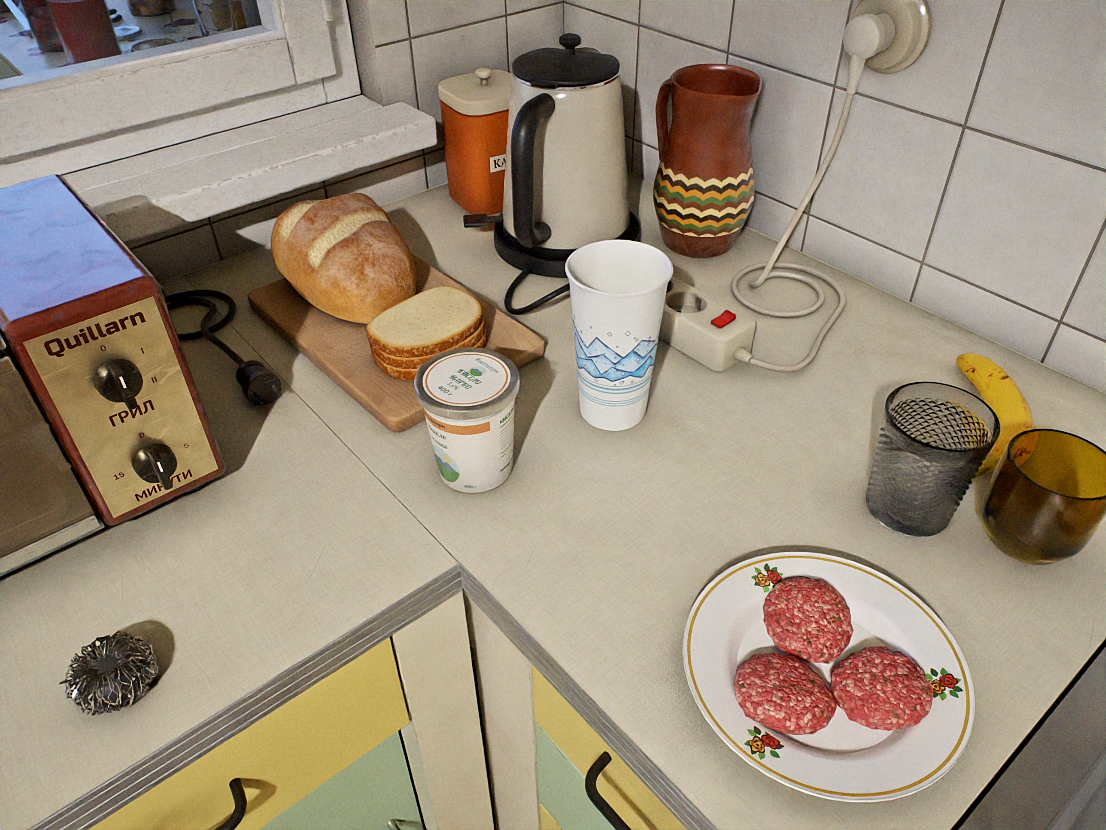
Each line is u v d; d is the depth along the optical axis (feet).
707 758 1.759
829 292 3.136
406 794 3.029
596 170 3.043
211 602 2.079
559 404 2.652
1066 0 2.296
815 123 3.069
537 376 2.763
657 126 3.380
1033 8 2.366
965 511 2.285
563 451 2.485
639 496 2.341
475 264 3.320
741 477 2.394
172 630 2.017
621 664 1.933
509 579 2.124
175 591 2.106
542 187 3.067
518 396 2.685
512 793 3.083
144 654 1.873
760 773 1.733
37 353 1.842
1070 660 1.929
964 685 1.805
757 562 2.066
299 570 2.153
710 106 2.928
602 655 1.952
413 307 2.740
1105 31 2.257
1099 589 2.081
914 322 2.980
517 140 2.767
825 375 2.751
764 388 2.703
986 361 2.666
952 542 2.202
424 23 3.426
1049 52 2.382
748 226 3.530
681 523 2.263
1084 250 2.536
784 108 3.145
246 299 3.141
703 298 2.883
